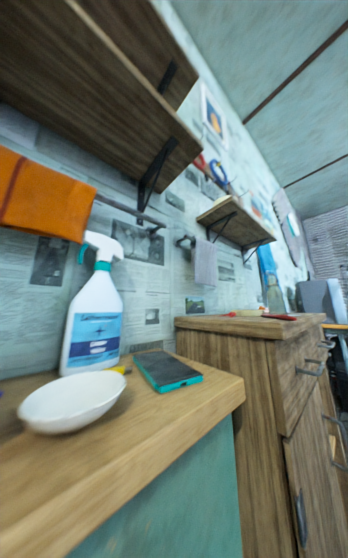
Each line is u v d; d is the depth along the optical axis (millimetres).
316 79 1131
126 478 105
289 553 213
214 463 184
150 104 291
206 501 167
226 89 1180
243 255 885
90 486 93
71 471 98
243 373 294
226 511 183
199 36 949
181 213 581
